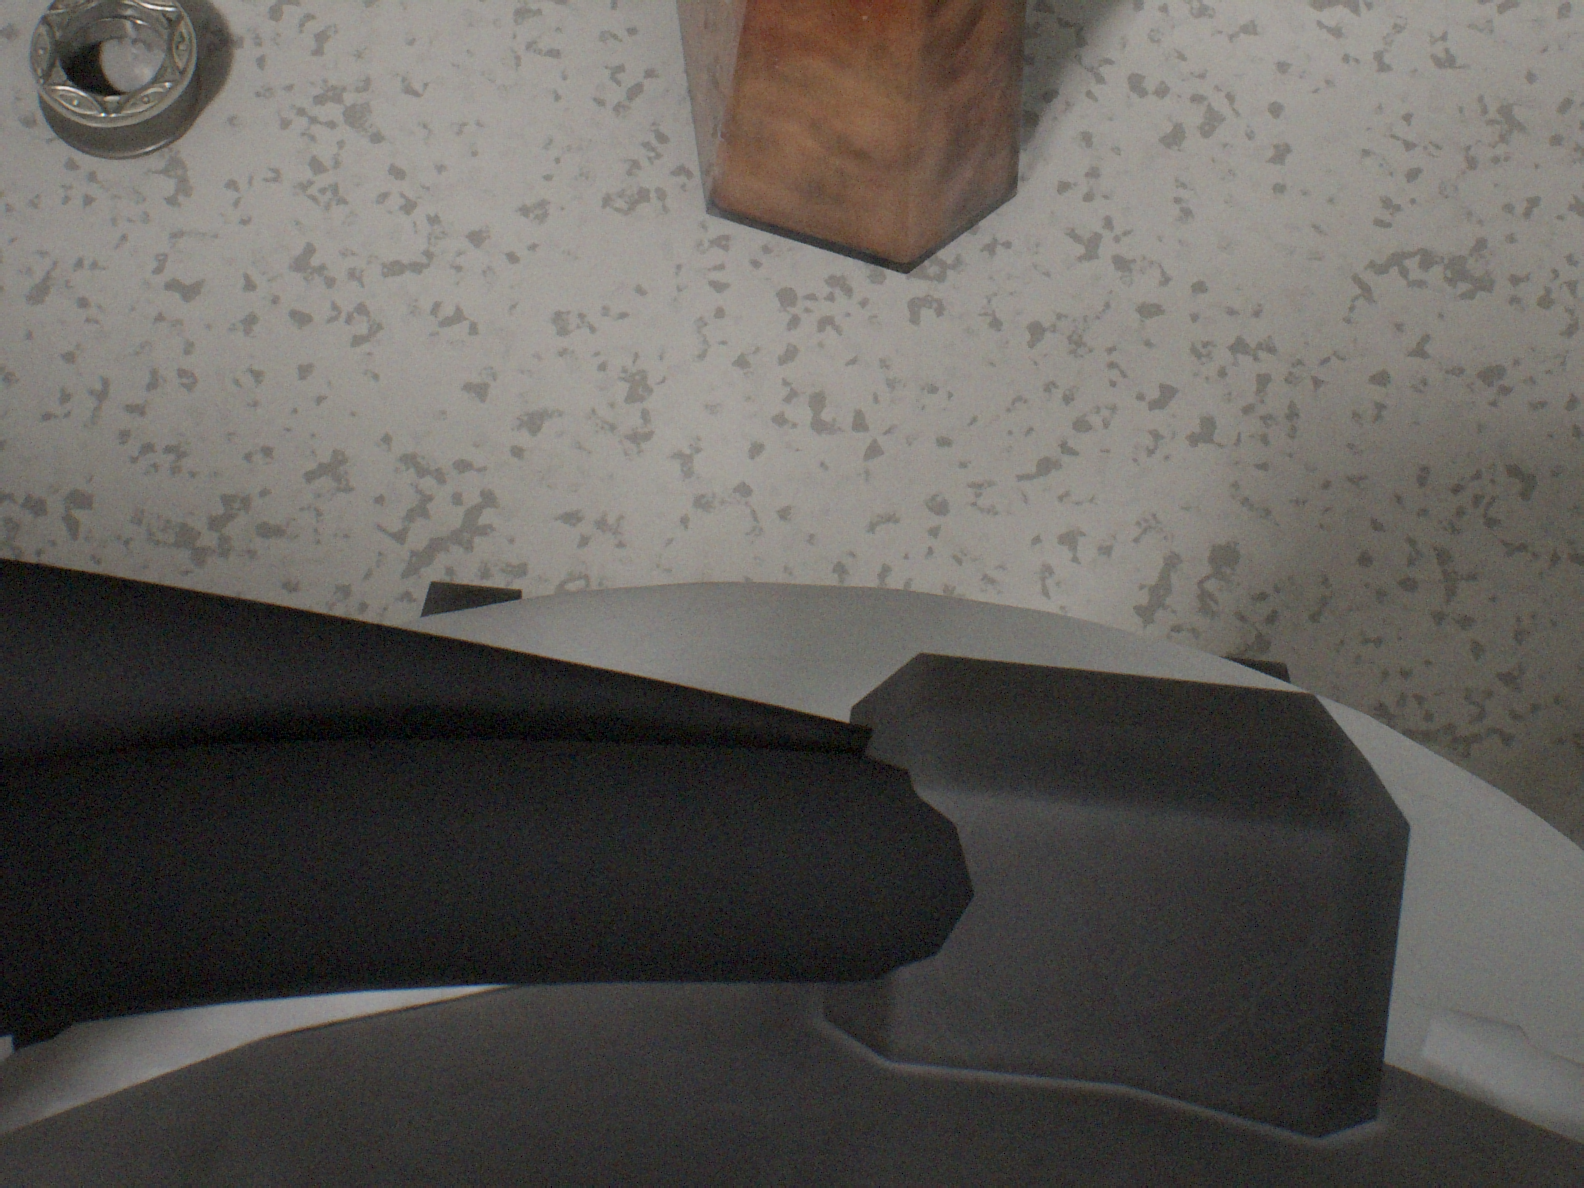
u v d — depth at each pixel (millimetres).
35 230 373
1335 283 382
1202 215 384
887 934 78
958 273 379
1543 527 373
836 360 374
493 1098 79
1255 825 80
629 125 383
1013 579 366
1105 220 383
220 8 385
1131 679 87
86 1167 81
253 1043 83
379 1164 78
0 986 65
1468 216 386
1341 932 80
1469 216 386
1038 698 84
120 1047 86
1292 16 395
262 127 379
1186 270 381
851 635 131
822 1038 80
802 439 370
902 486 369
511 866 72
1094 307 379
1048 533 368
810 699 125
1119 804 80
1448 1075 86
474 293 374
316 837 69
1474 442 376
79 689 78
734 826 76
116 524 361
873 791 79
